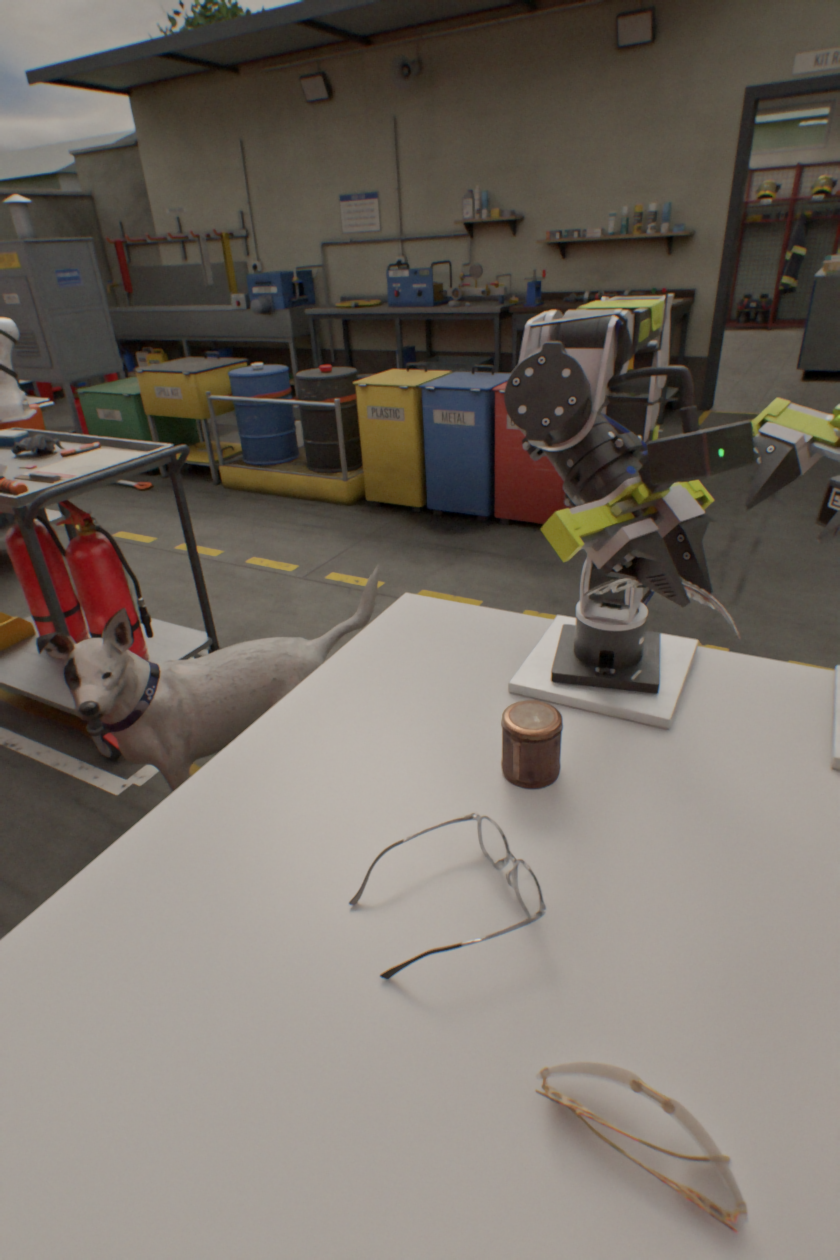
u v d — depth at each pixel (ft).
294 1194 1.558
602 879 2.263
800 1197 1.505
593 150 18.027
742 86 16.073
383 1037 1.853
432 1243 1.469
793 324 31.779
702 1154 1.583
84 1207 1.559
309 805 2.634
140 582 11.306
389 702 3.193
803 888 2.192
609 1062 1.767
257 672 5.816
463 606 3.980
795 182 29.351
